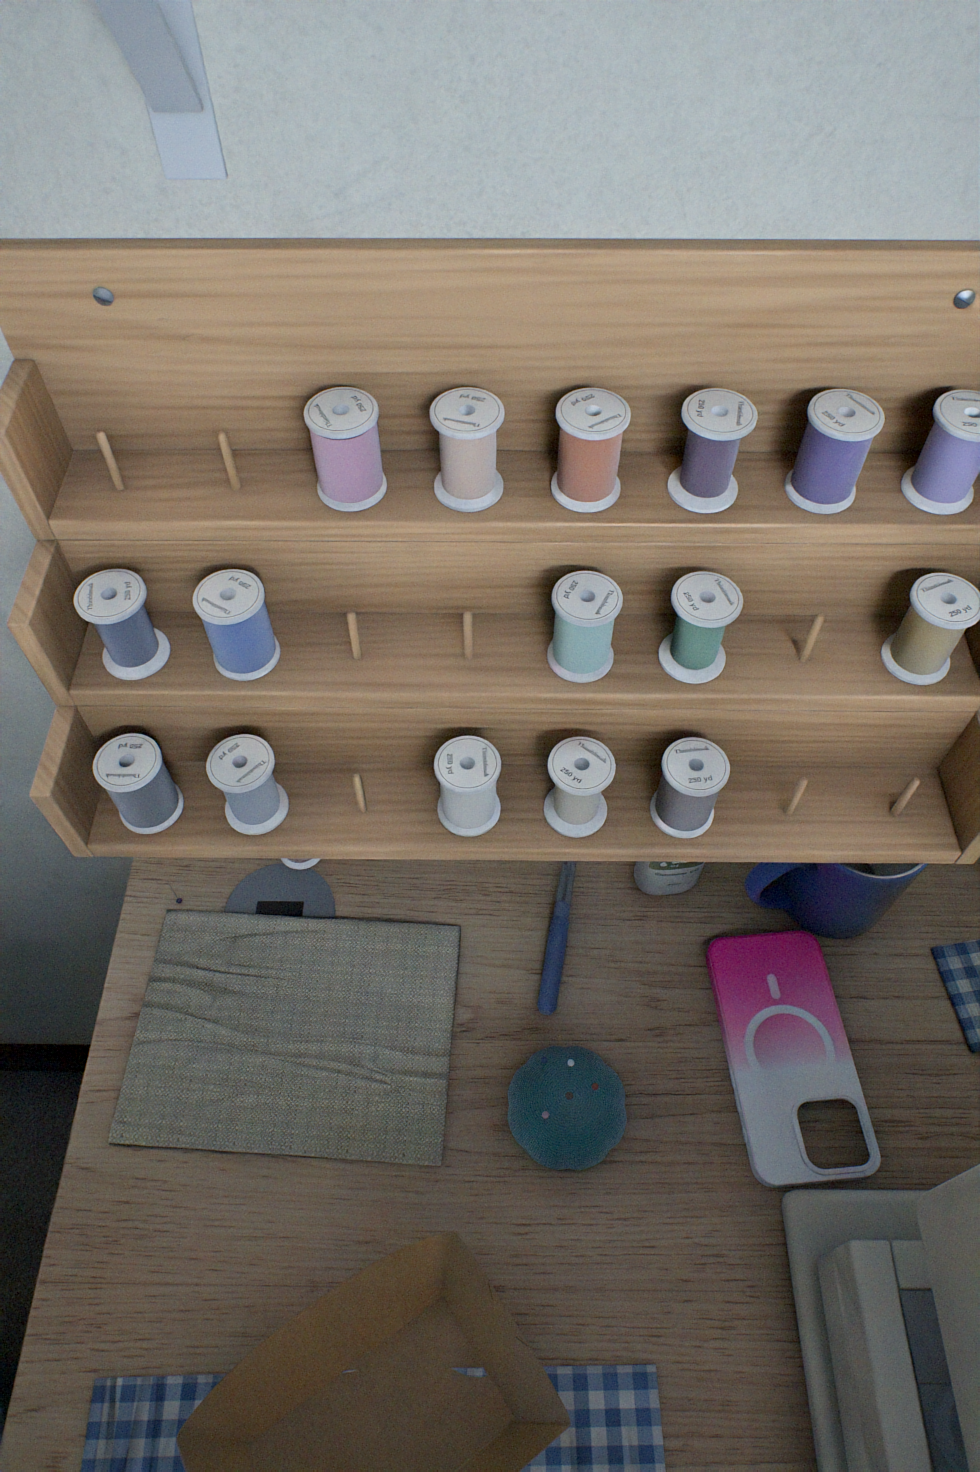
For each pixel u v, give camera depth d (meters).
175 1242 0.577
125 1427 0.525
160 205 0.398
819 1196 0.562
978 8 0.338
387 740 0.512
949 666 0.484
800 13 0.341
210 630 0.459
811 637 0.474
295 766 0.530
